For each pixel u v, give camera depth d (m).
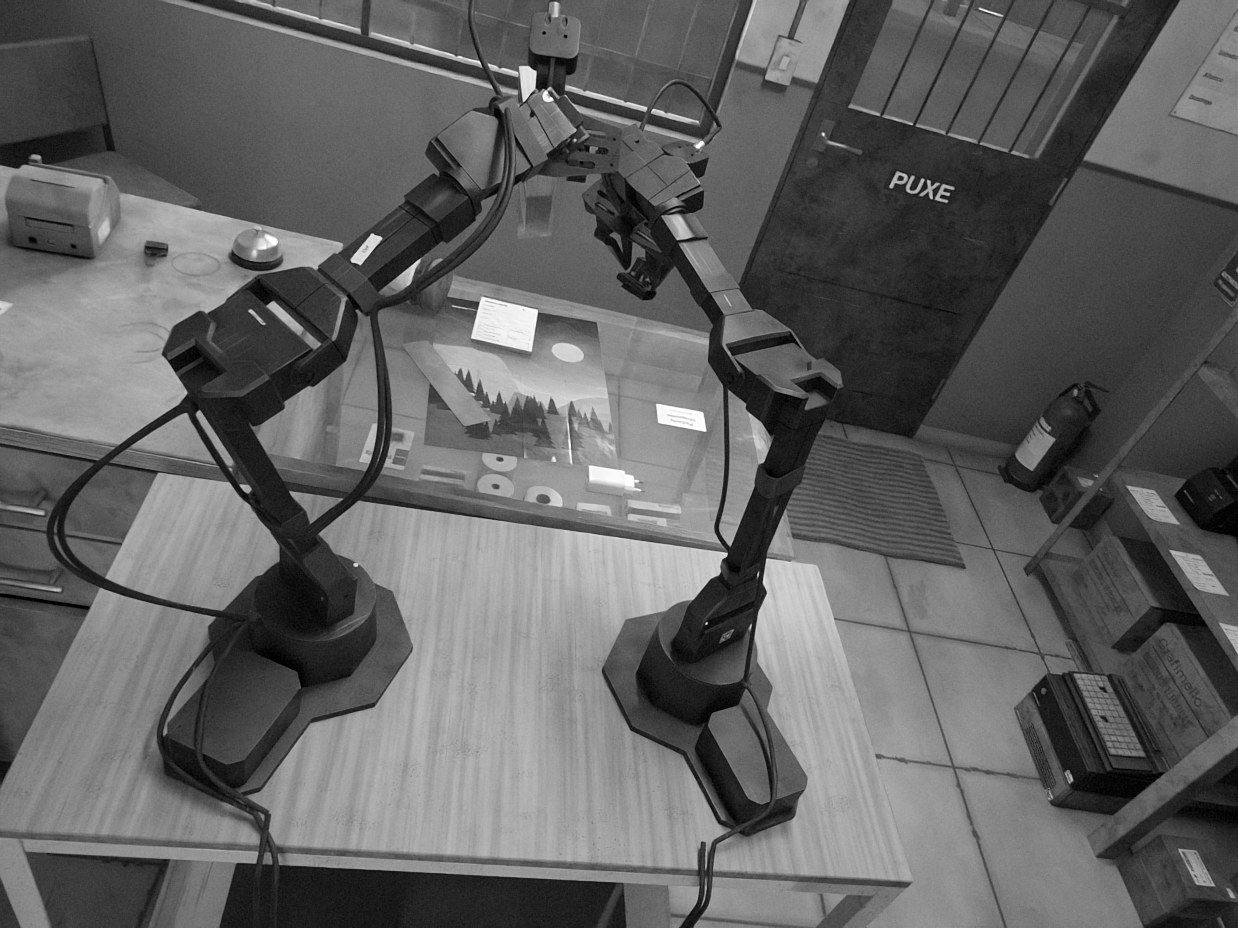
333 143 2.697
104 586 0.810
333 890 1.468
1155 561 2.758
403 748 0.930
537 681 1.037
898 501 3.146
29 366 1.203
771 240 2.934
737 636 1.045
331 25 2.541
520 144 0.744
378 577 1.089
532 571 1.163
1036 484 3.408
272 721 0.857
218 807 0.837
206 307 1.400
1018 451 3.405
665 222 0.904
